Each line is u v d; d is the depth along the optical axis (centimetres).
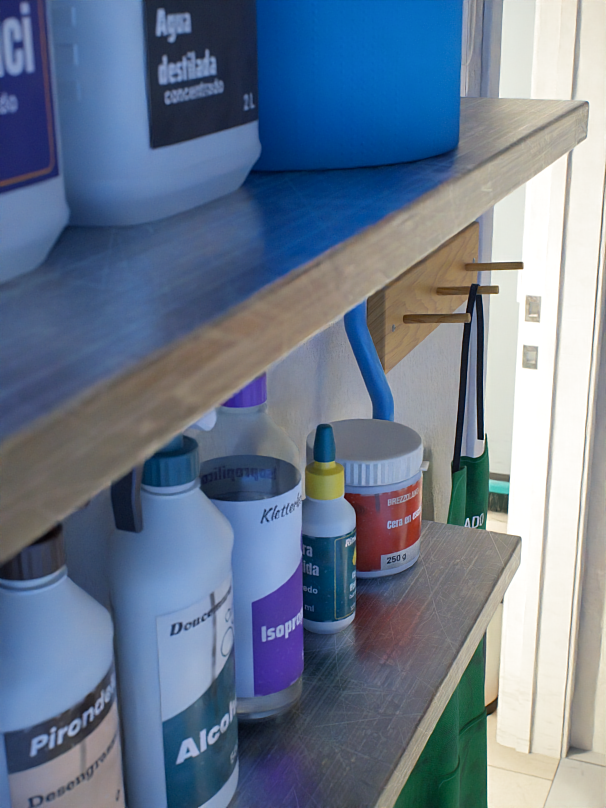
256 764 71.9
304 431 109.3
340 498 82.9
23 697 50.5
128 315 35.3
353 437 93.9
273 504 70.2
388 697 78.2
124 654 61.0
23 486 27.0
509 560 96.1
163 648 60.4
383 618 87.6
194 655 61.7
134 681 61.1
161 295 37.4
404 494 91.3
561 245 255.5
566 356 263.9
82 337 33.3
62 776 53.0
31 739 51.4
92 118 44.8
